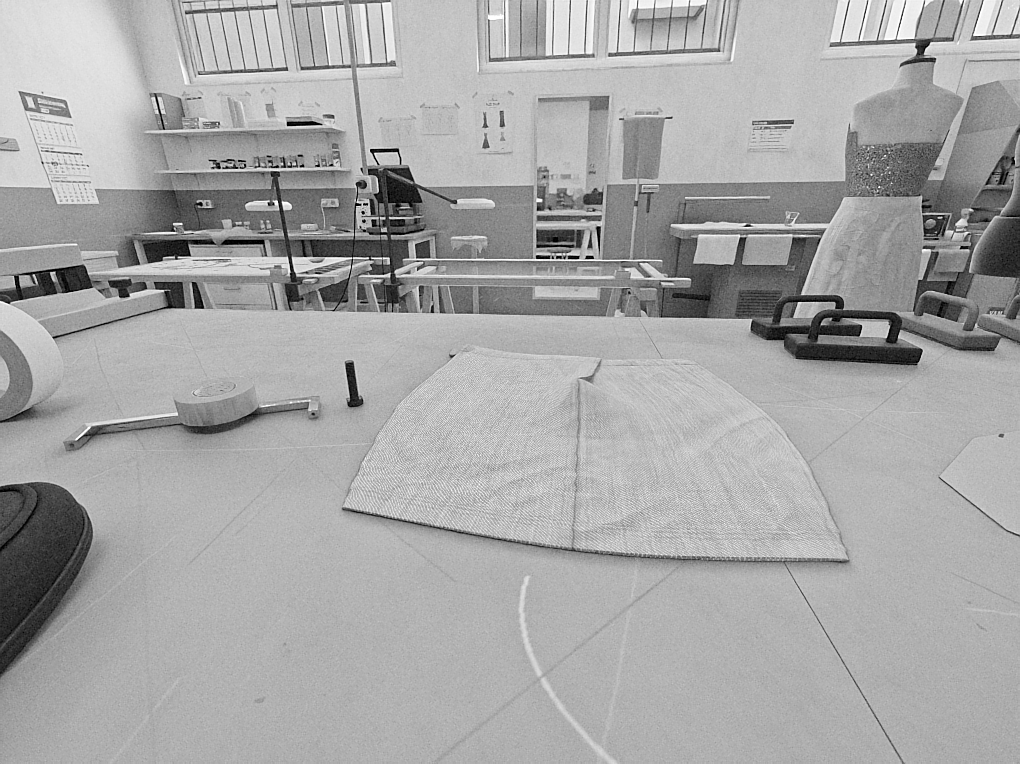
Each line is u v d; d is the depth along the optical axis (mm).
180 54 3846
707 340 679
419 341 689
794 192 3661
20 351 424
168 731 184
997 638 219
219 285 3816
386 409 466
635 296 1809
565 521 297
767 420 428
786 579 254
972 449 380
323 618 233
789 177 3627
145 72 3906
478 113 3721
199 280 1960
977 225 3199
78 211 3421
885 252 1741
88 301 841
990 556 269
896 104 1620
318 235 3552
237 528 298
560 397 452
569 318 812
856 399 478
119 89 3698
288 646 219
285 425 435
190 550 280
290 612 237
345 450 390
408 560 270
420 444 392
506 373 550
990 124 3128
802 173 3607
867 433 409
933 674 203
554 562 268
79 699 196
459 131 3786
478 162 3855
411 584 253
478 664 209
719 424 421
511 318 816
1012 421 428
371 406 473
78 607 241
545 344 668
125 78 3745
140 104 3884
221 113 3954
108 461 377
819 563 265
